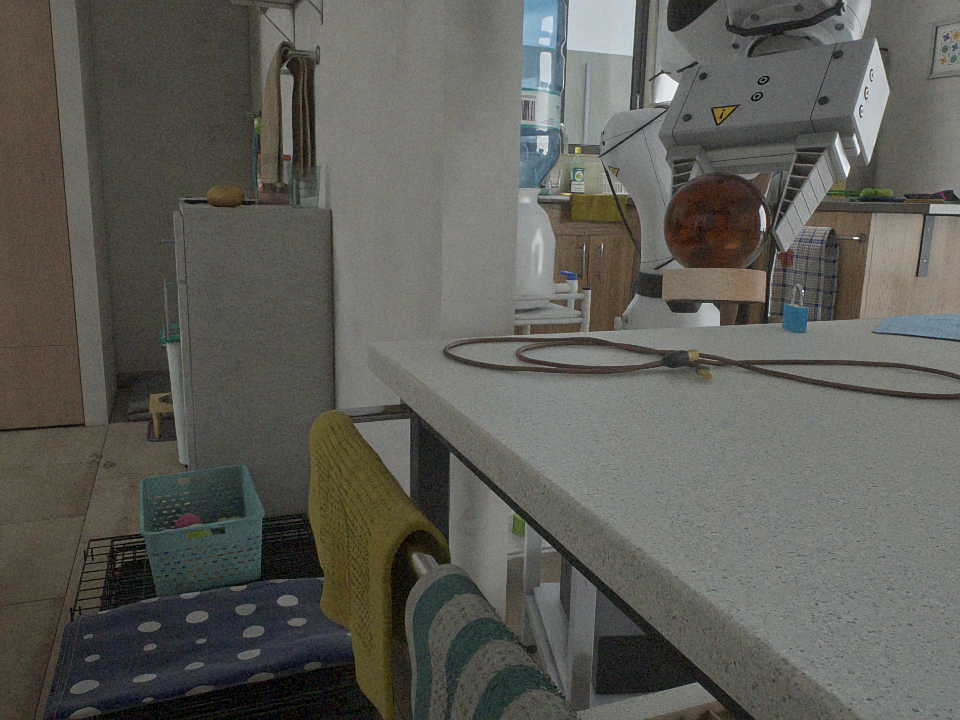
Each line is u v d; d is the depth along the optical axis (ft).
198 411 6.264
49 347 9.577
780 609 0.907
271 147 7.023
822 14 1.750
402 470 4.710
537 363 2.188
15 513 7.216
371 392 5.363
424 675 1.196
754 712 0.844
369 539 1.489
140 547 6.173
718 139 1.818
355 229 5.554
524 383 1.980
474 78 3.685
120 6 10.824
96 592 5.842
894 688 0.763
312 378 6.549
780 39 1.816
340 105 5.800
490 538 4.213
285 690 4.677
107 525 7.006
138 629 4.635
